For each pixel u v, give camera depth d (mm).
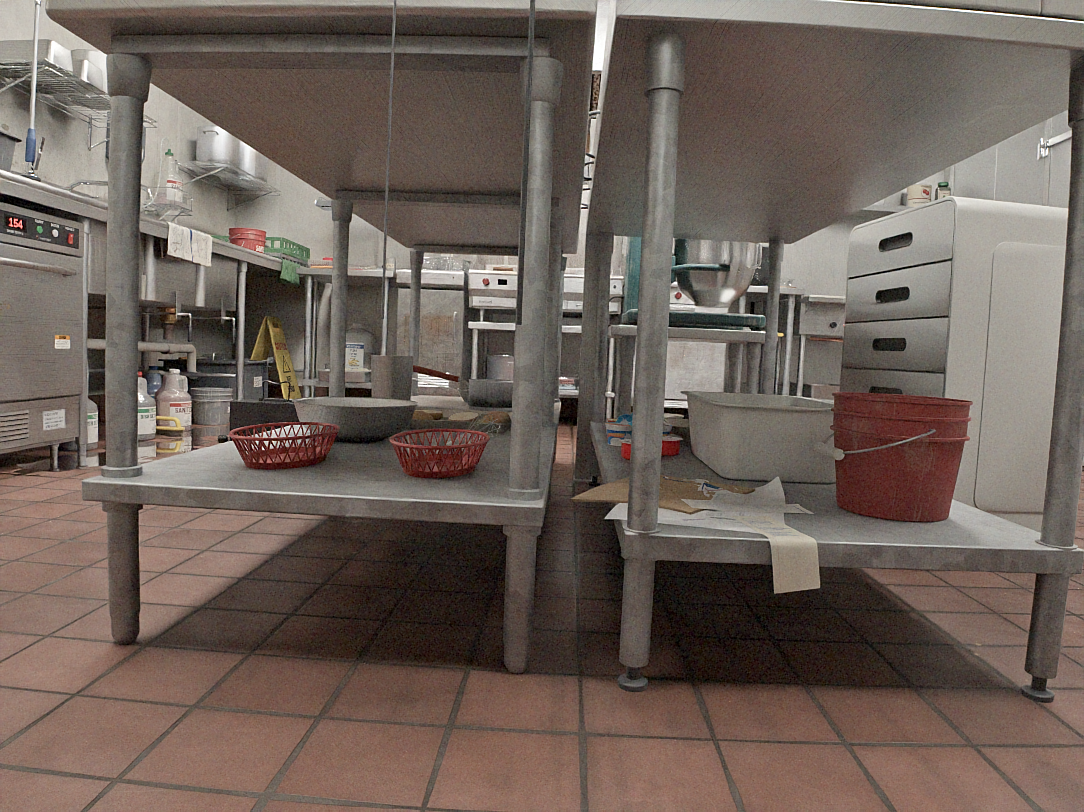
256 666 962
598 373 2404
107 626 1059
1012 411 1691
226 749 757
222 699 865
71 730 766
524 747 798
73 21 876
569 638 1119
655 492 931
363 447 1381
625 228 2287
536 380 952
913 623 1231
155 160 3949
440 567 1455
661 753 796
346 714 850
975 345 1672
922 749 814
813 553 918
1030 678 1010
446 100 1158
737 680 990
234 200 4943
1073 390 904
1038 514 1724
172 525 1664
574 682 967
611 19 958
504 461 1287
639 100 1126
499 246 2796
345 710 859
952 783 743
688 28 864
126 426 974
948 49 868
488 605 1249
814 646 1119
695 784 737
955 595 1391
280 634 1075
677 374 4228
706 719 877
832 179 1543
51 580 1239
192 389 3619
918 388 1782
